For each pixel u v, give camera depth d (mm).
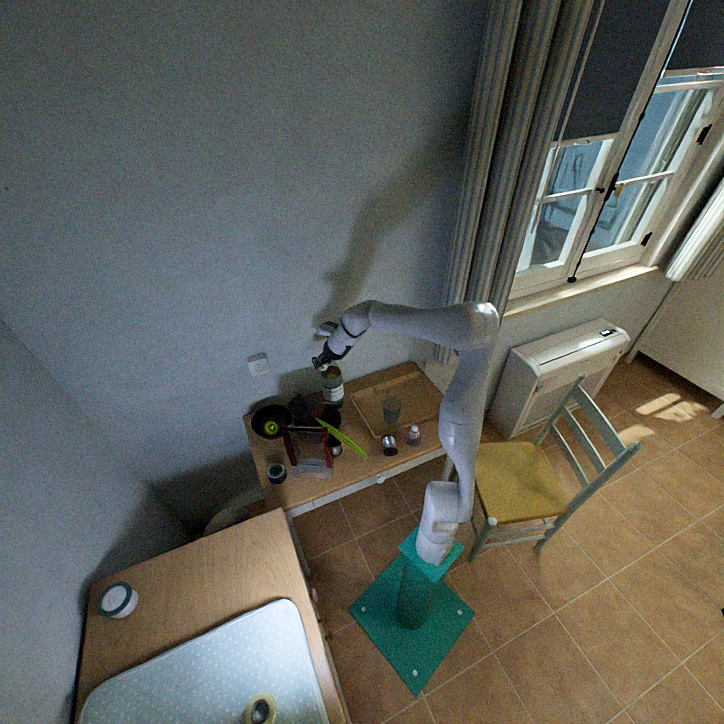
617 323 2285
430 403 1431
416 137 1024
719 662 1376
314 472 1185
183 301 1051
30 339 946
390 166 1047
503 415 2154
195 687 682
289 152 918
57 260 861
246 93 807
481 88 866
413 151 1046
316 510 1904
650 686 1335
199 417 1355
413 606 1241
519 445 1647
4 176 735
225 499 1750
